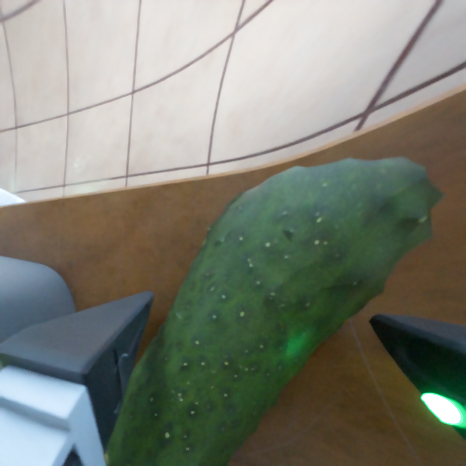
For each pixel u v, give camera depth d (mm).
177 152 991
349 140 104
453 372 67
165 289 130
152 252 133
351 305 75
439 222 97
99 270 147
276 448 110
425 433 99
